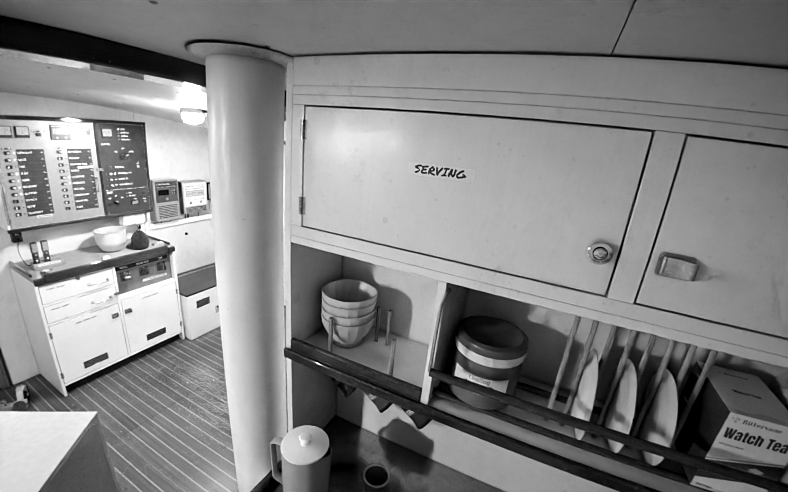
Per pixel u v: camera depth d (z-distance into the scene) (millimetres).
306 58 674
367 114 648
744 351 478
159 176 2913
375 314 1043
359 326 888
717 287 477
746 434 512
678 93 444
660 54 436
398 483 997
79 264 2201
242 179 741
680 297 501
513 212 578
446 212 629
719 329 487
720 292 476
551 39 449
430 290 943
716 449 536
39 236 2208
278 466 971
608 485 607
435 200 632
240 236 779
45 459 942
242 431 961
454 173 605
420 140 617
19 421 1048
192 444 2003
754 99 409
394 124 630
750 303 462
